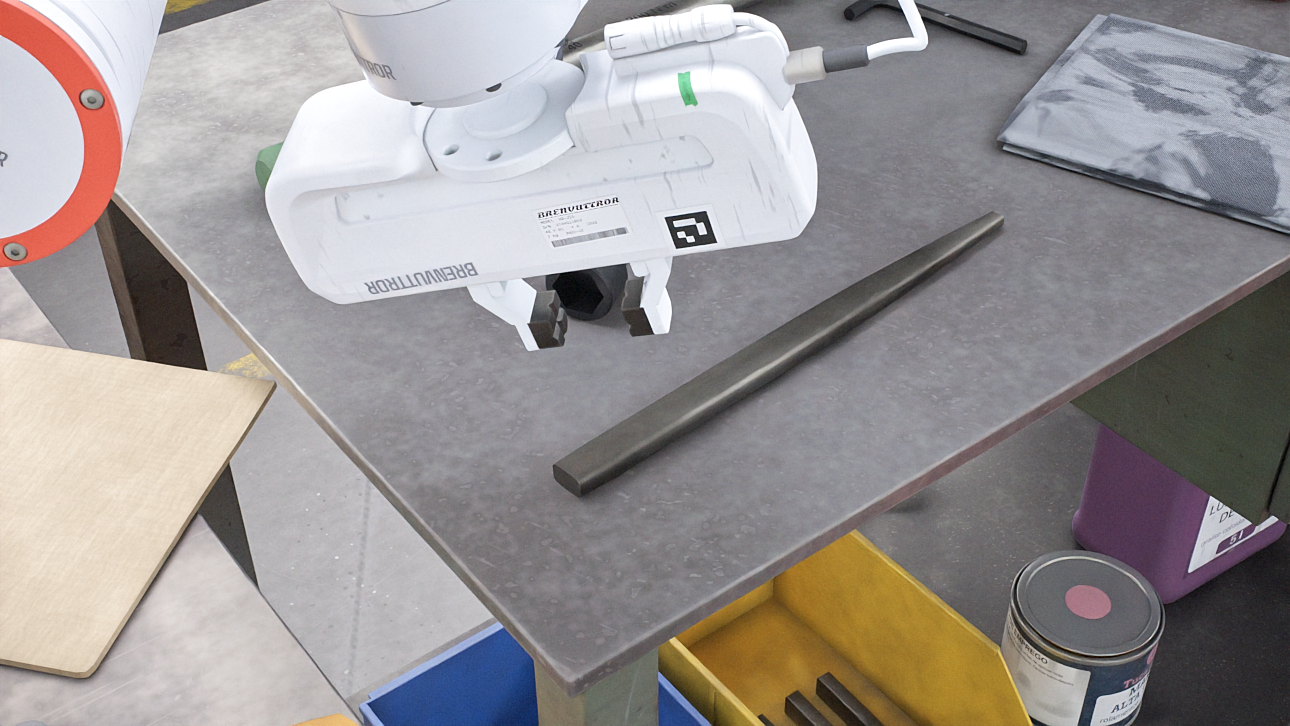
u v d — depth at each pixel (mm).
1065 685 1350
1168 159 880
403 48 503
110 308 2229
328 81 978
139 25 414
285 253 835
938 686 1349
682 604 640
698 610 642
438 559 1845
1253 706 1419
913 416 729
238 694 702
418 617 1776
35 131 380
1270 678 1443
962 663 1306
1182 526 1444
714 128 538
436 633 1757
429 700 1271
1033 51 999
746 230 569
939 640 1320
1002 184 880
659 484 695
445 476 700
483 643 1277
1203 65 962
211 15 2925
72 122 380
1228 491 1115
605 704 672
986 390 742
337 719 451
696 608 641
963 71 979
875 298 781
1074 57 972
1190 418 1117
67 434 832
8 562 760
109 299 2246
